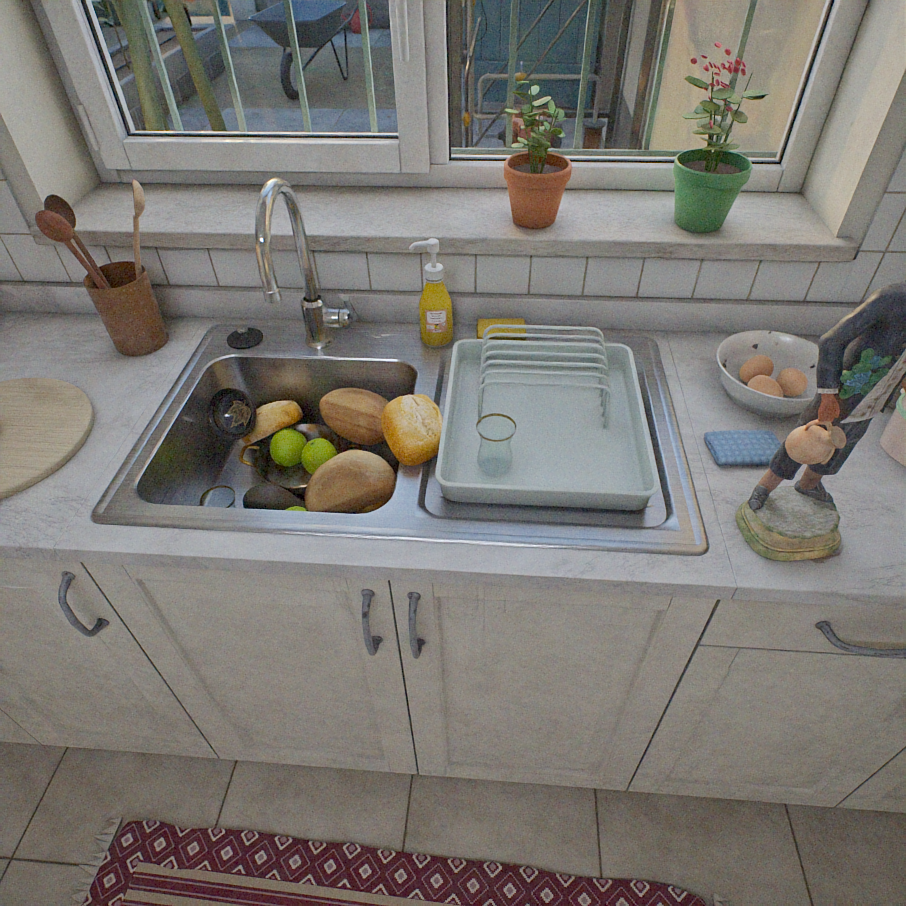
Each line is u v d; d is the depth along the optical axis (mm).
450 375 1054
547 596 887
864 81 1016
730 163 1100
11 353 1198
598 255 1111
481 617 939
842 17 1029
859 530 861
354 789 1479
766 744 1158
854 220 1064
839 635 895
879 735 1096
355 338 1209
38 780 1505
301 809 1450
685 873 1348
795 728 1105
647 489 900
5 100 1063
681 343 1183
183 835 1408
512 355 1137
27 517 904
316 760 1391
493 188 1266
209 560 853
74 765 1528
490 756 1300
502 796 1463
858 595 792
